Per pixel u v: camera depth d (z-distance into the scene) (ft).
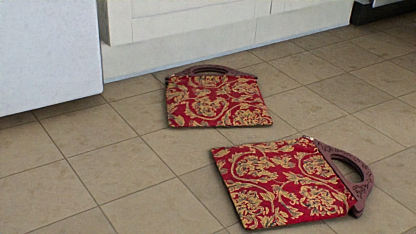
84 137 4.388
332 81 5.539
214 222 3.599
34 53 4.215
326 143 4.519
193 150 4.313
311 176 3.985
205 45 5.733
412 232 3.651
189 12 5.123
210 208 3.717
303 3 5.990
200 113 4.698
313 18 6.538
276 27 6.237
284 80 5.501
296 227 3.608
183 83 5.135
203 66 5.537
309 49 6.227
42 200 3.704
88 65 4.543
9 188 3.798
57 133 4.418
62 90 4.522
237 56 5.951
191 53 5.675
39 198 3.721
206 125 4.595
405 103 5.210
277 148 4.261
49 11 4.114
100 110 4.771
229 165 4.084
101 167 4.053
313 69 5.766
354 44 6.420
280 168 4.019
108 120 4.634
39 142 4.294
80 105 4.826
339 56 6.096
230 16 5.453
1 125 4.476
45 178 3.909
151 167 4.085
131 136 4.438
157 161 4.156
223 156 4.186
